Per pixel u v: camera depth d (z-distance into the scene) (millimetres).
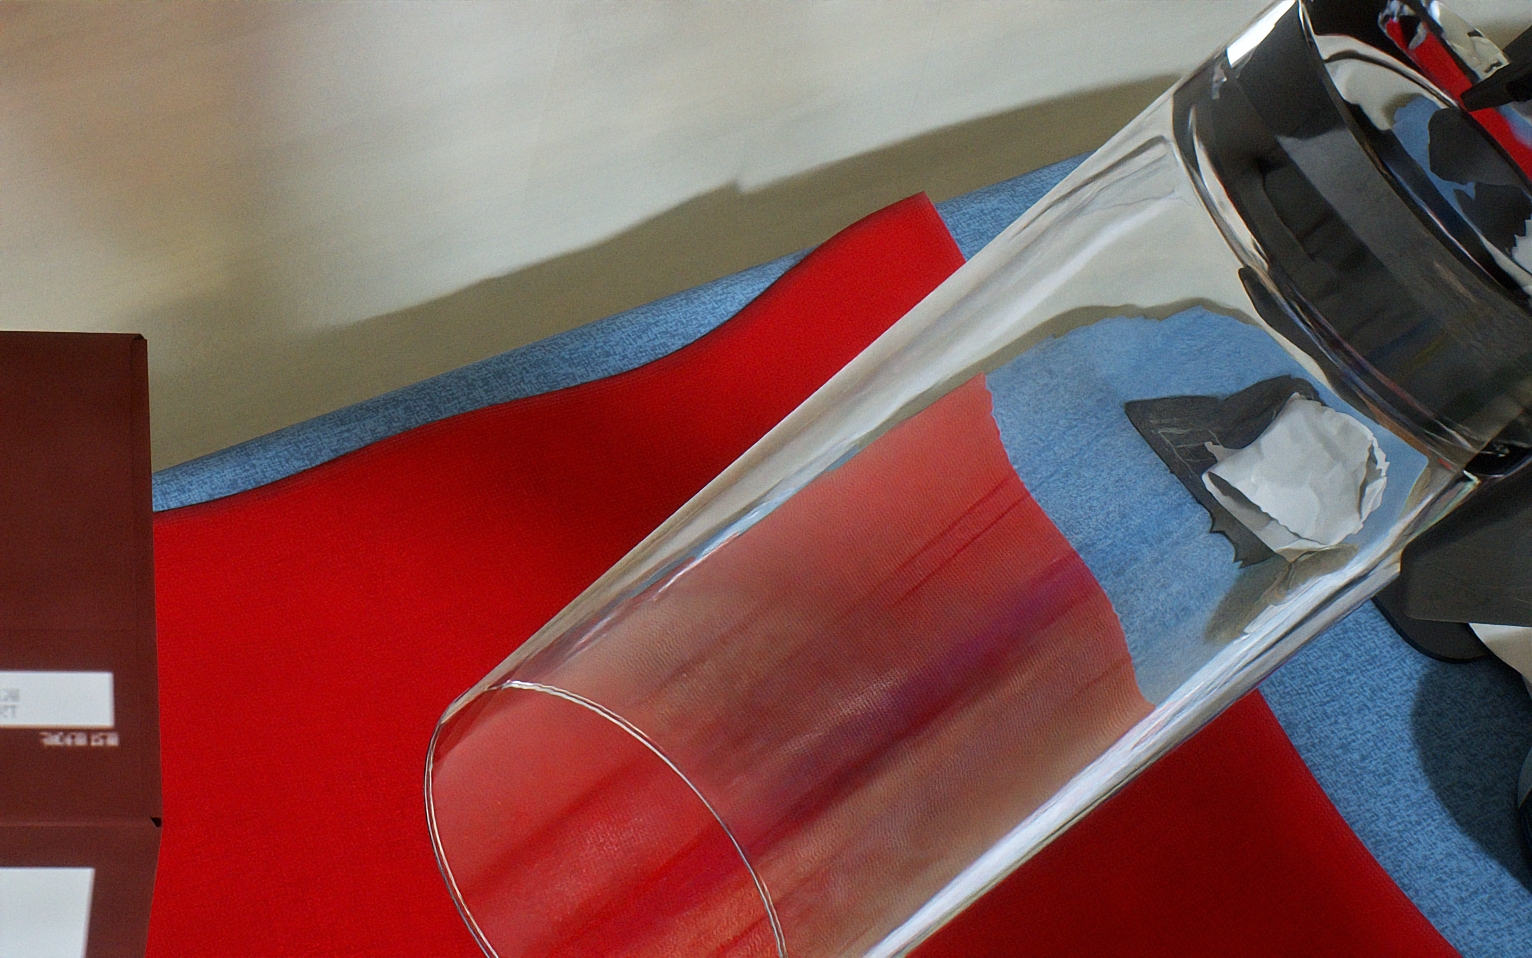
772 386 1001
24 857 557
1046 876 902
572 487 968
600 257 1126
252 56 966
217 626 924
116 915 572
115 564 584
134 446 602
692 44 1065
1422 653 964
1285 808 923
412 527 953
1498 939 906
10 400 605
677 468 977
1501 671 964
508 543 953
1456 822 929
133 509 593
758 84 1098
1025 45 1159
